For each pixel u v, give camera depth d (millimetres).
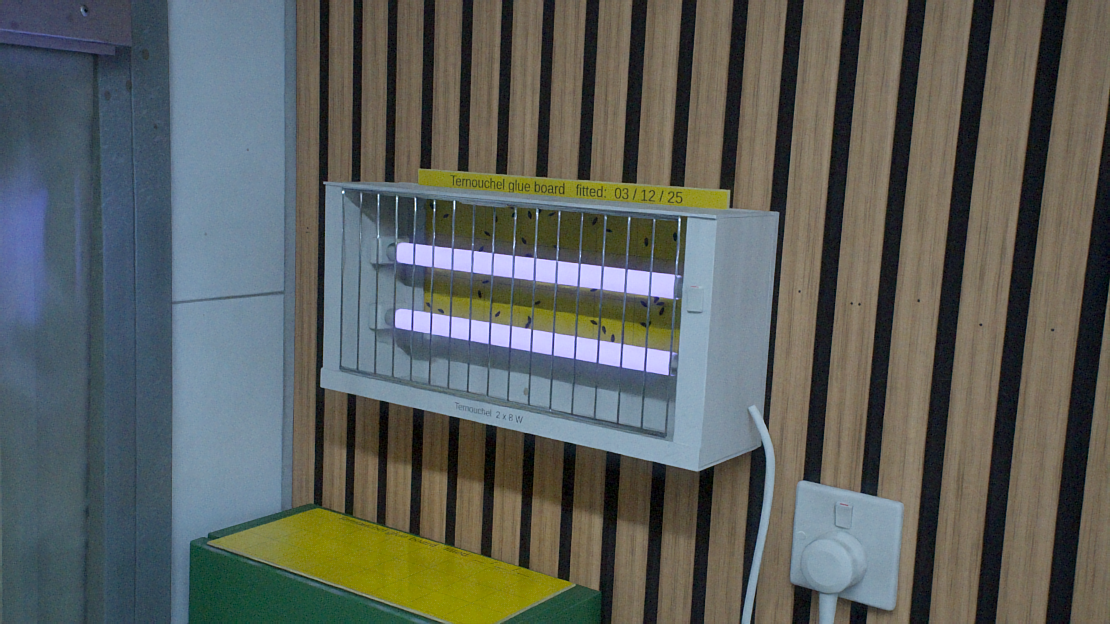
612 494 967
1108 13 712
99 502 1018
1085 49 720
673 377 886
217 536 1059
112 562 1026
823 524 837
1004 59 747
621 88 909
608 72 915
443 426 1052
